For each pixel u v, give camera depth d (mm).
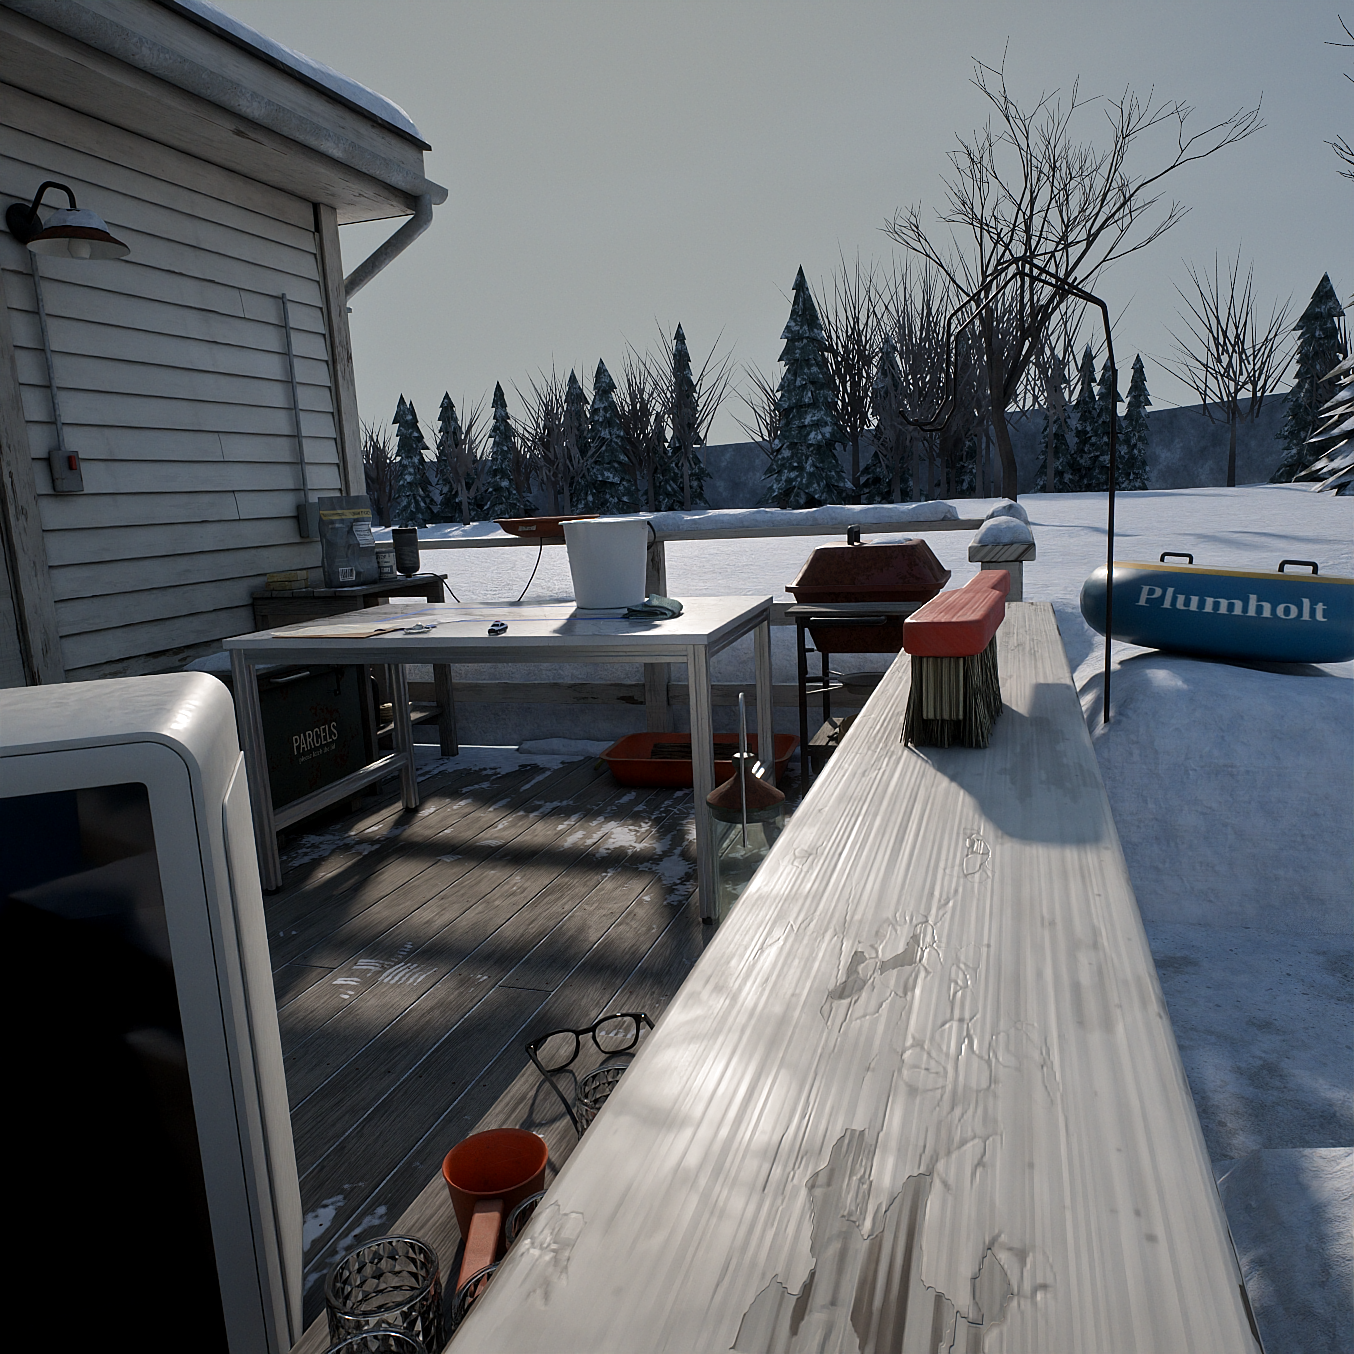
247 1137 1022
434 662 2682
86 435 3242
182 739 958
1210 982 2177
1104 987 303
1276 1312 839
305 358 4246
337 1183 1685
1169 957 2297
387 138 4206
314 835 3491
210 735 1066
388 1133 1812
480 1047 2082
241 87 3260
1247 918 2427
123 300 3376
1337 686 2626
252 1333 1053
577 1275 202
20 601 3012
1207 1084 1821
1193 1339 180
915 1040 280
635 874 2983
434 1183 970
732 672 4328
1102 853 409
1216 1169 1060
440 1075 1987
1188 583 2883
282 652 2801
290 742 3378
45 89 3029
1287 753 2482
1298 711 2547
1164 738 2577
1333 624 2778
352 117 3985
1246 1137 1674
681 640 2481
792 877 401
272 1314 1057
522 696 4441
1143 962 318
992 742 588
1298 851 2410
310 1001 2314
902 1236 208
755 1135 242
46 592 3080
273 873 2961
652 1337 186
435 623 2953
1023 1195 218
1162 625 2921
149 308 3475
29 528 3026
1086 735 596
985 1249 203
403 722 3639
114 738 930
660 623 2701
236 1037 1004
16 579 3001
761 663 3262
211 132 3434
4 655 2977
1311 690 2609
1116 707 2687
